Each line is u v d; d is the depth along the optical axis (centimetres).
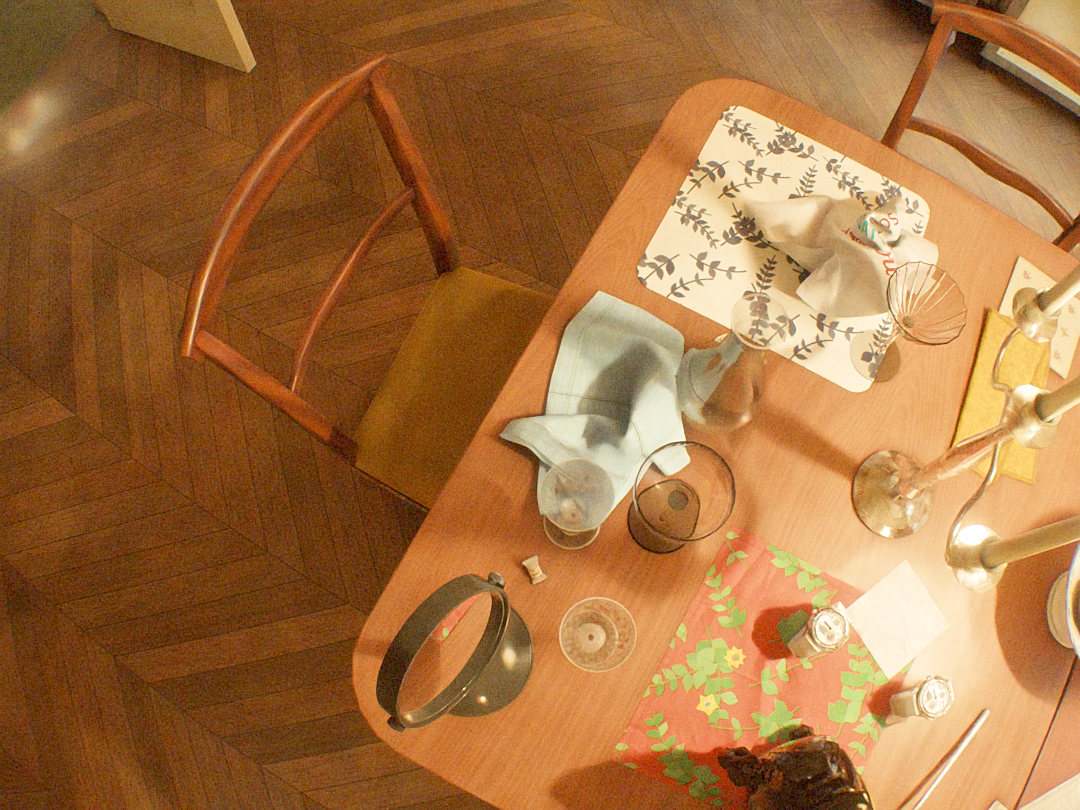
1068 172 199.9
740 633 87.4
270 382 96.6
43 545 162.3
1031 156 201.1
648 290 101.2
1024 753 81.3
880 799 80.4
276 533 165.0
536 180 193.5
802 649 81.9
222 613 159.0
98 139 200.3
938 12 101.7
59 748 146.4
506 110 200.8
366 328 180.5
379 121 102.2
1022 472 93.2
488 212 190.5
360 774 148.6
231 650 156.4
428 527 91.3
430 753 82.8
